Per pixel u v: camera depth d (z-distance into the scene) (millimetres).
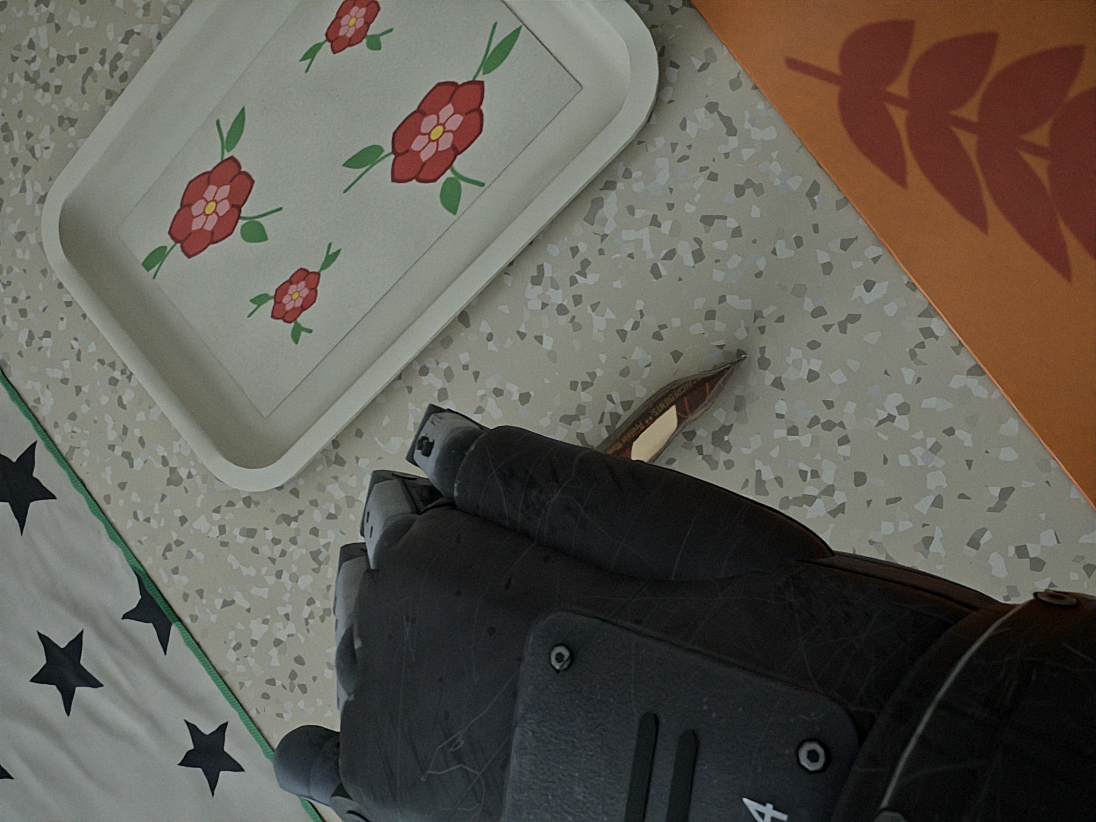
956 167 289
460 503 121
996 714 70
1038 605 80
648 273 324
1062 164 280
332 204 355
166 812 410
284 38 355
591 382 333
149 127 374
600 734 97
